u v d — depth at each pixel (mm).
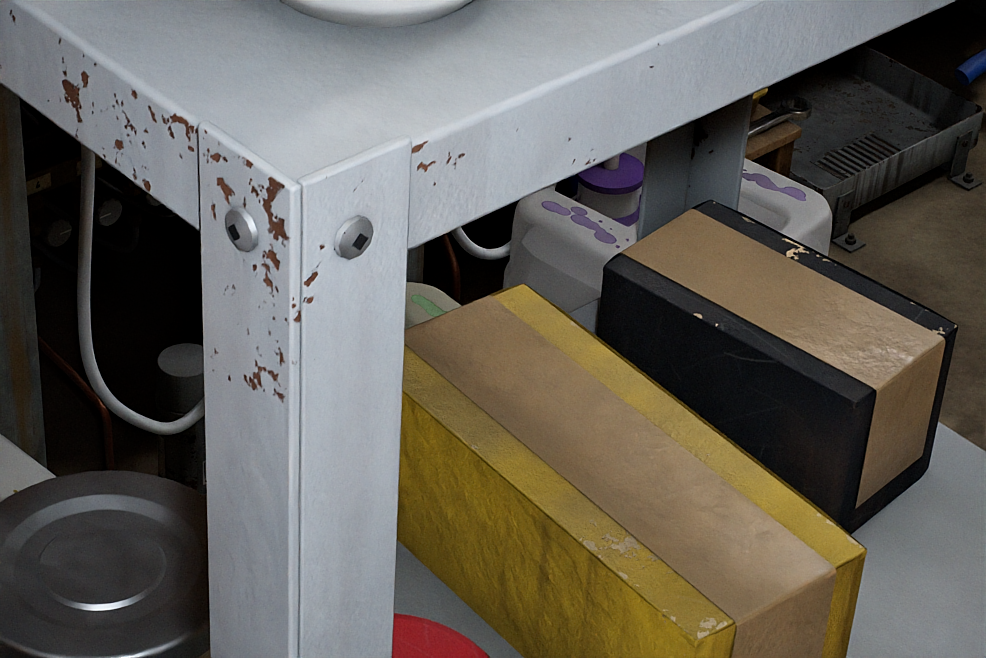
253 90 517
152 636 808
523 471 885
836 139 3244
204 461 2555
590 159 548
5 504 857
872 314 976
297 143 501
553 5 554
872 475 970
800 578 846
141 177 530
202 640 816
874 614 944
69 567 835
